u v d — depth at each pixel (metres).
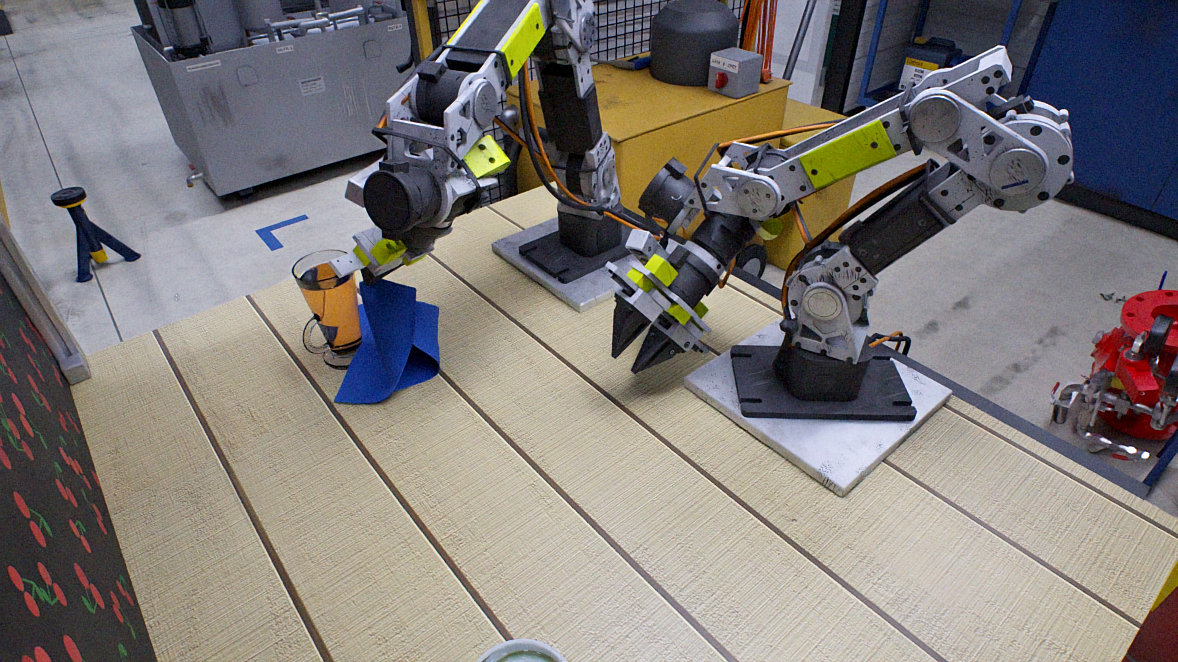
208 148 2.804
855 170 0.650
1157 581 0.648
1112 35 2.523
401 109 0.677
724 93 1.907
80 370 0.896
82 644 0.430
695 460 0.783
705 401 0.859
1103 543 0.684
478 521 0.720
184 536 0.707
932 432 0.811
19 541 0.414
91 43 5.309
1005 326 2.238
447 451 0.798
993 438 0.802
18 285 0.828
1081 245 2.644
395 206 0.644
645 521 0.717
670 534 0.704
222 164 2.870
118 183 3.213
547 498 0.743
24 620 0.359
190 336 0.980
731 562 0.676
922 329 2.231
